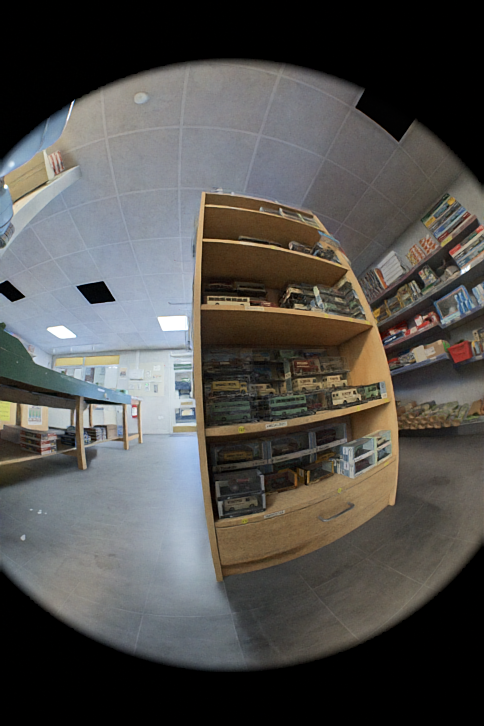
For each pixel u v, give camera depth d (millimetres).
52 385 833
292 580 232
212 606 160
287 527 348
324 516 369
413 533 197
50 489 558
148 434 3992
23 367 567
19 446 667
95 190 755
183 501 822
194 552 397
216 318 542
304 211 850
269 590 209
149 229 1391
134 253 1654
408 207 796
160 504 759
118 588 154
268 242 830
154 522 572
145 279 2141
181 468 1468
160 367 4666
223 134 551
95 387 1450
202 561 351
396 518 316
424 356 982
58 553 172
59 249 1171
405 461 713
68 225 958
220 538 316
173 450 2266
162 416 4306
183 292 2573
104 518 503
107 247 1447
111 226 1205
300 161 750
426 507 263
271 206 827
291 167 824
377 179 674
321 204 1162
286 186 1026
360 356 721
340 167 705
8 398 737
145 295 2488
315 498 386
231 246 612
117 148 465
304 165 781
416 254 927
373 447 479
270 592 201
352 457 458
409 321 1435
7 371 441
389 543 223
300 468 532
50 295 1800
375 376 631
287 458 581
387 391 562
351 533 361
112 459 1545
